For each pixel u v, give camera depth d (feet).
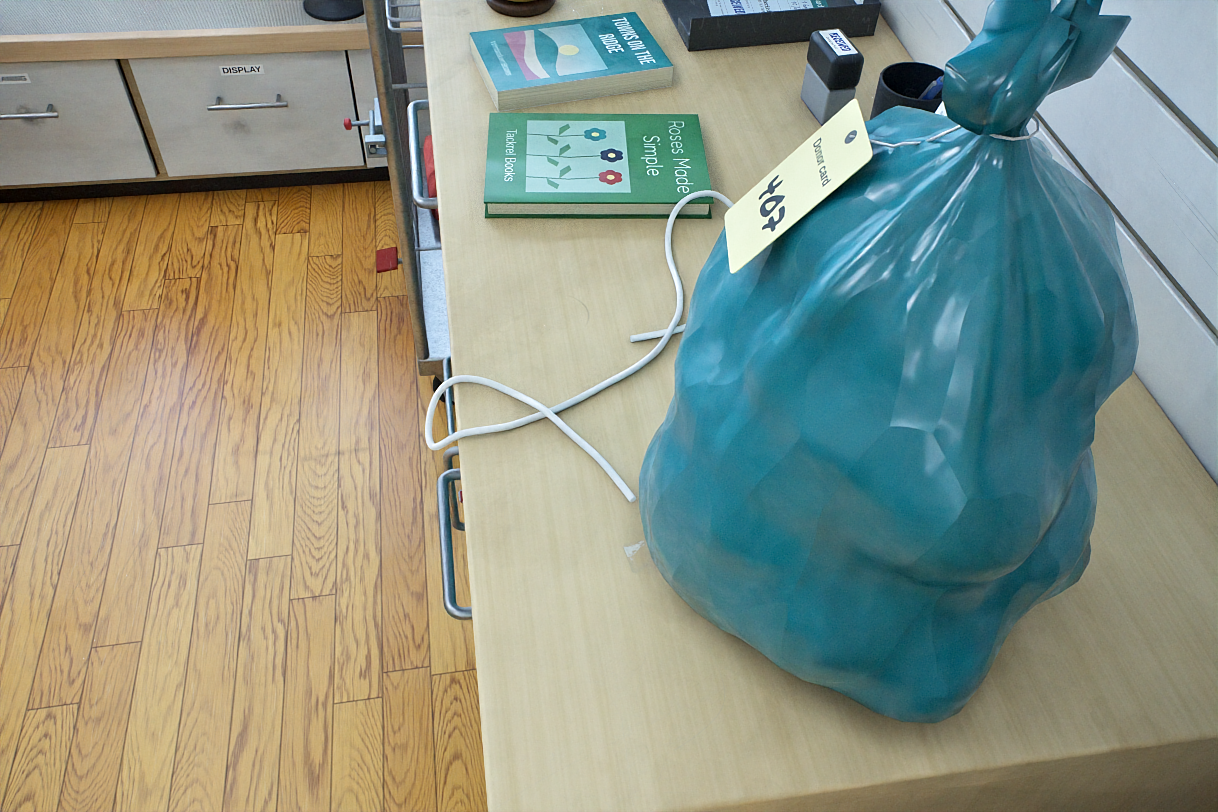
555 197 3.161
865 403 1.601
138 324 7.140
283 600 5.692
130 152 7.693
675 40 3.972
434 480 6.294
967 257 1.523
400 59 7.113
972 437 1.562
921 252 1.546
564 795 1.969
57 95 7.295
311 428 6.547
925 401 1.566
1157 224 2.684
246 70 7.368
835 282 1.582
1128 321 1.700
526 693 2.108
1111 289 1.641
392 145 5.121
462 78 3.732
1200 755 2.213
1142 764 2.201
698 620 2.237
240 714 5.239
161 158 7.832
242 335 7.101
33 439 6.416
